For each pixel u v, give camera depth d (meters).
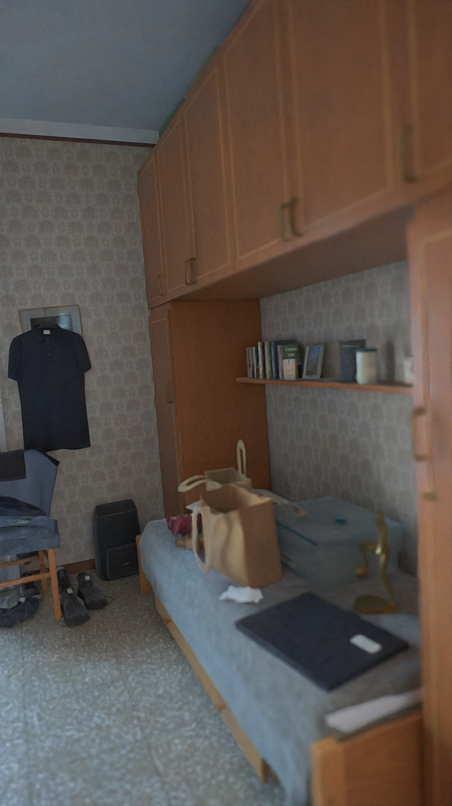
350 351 2.275
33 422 3.300
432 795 1.339
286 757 1.437
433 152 1.134
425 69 1.130
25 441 3.294
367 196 1.351
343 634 1.668
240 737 1.760
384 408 2.314
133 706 2.101
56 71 2.692
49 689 2.245
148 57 2.626
